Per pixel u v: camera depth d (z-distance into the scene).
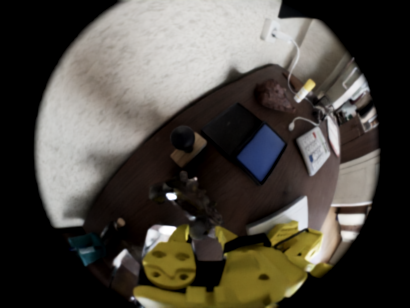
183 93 0.182
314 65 0.393
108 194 0.138
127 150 0.171
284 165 0.164
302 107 0.224
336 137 0.191
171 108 0.191
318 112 0.189
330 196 0.130
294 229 0.094
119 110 0.105
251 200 0.146
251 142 0.163
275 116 0.201
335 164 0.161
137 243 0.110
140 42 0.054
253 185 0.154
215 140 0.175
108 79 0.061
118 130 0.125
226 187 0.153
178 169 0.161
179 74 0.138
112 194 0.139
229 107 0.192
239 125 0.186
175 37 0.075
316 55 0.279
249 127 0.185
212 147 0.174
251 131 0.182
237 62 0.201
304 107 0.226
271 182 0.155
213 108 0.201
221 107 0.203
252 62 0.239
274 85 0.146
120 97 0.093
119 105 0.100
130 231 0.118
